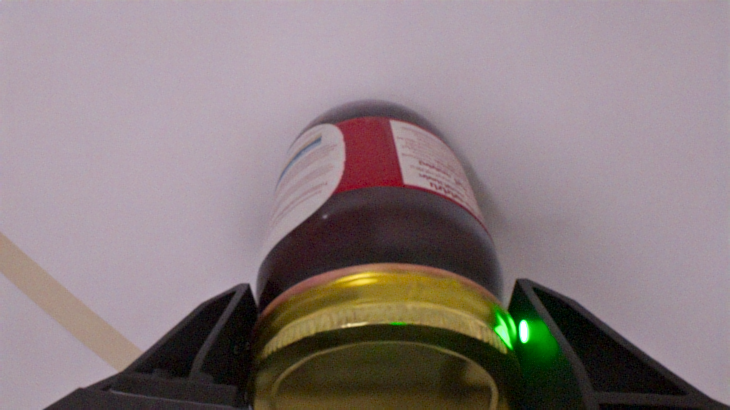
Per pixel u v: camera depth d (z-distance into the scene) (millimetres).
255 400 115
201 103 253
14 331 383
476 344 86
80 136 285
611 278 215
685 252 199
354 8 210
